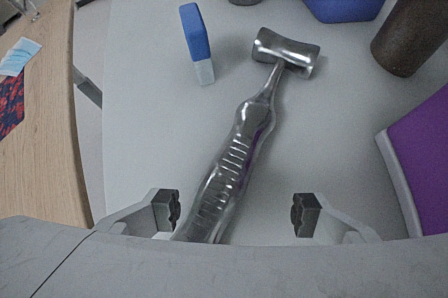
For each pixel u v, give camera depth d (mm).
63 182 247
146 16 262
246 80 208
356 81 196
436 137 103
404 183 145
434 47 137
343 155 175
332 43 214
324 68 204
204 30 145
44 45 356
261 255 51
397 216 153
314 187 170
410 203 140
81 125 1305
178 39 237
